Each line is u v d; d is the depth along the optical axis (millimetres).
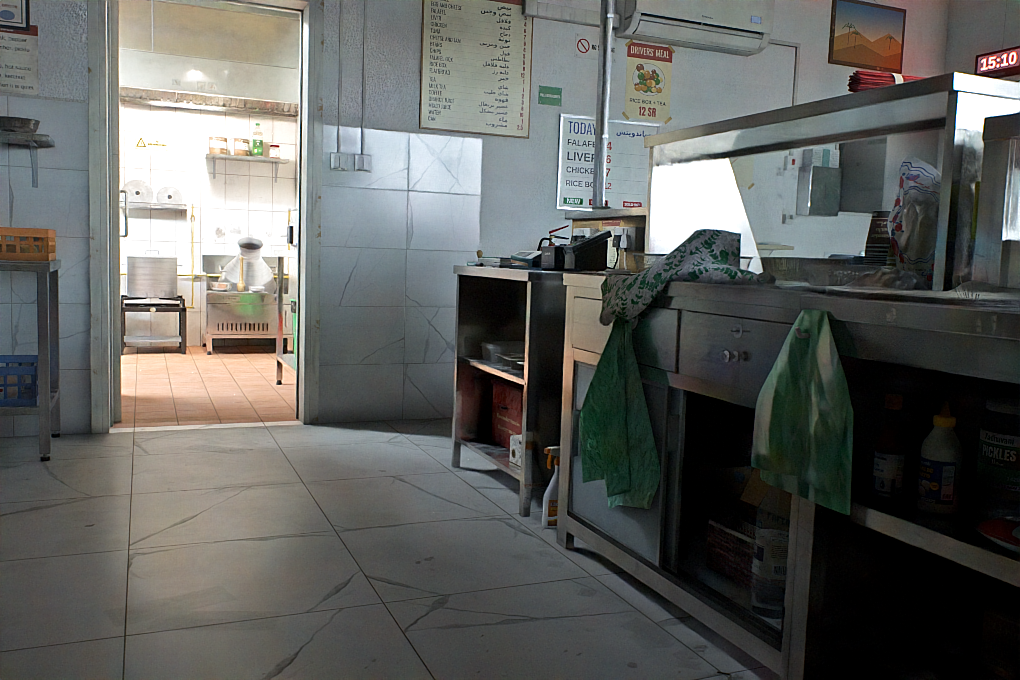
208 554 2494
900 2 5610
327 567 2424
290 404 4912
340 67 4261
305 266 4291
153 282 6859
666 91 4999
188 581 2289
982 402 1669
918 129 2082
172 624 2028
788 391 1493
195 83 6494
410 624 2073
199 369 6156
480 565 2481
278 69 6715
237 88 6612
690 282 2053
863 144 5588
